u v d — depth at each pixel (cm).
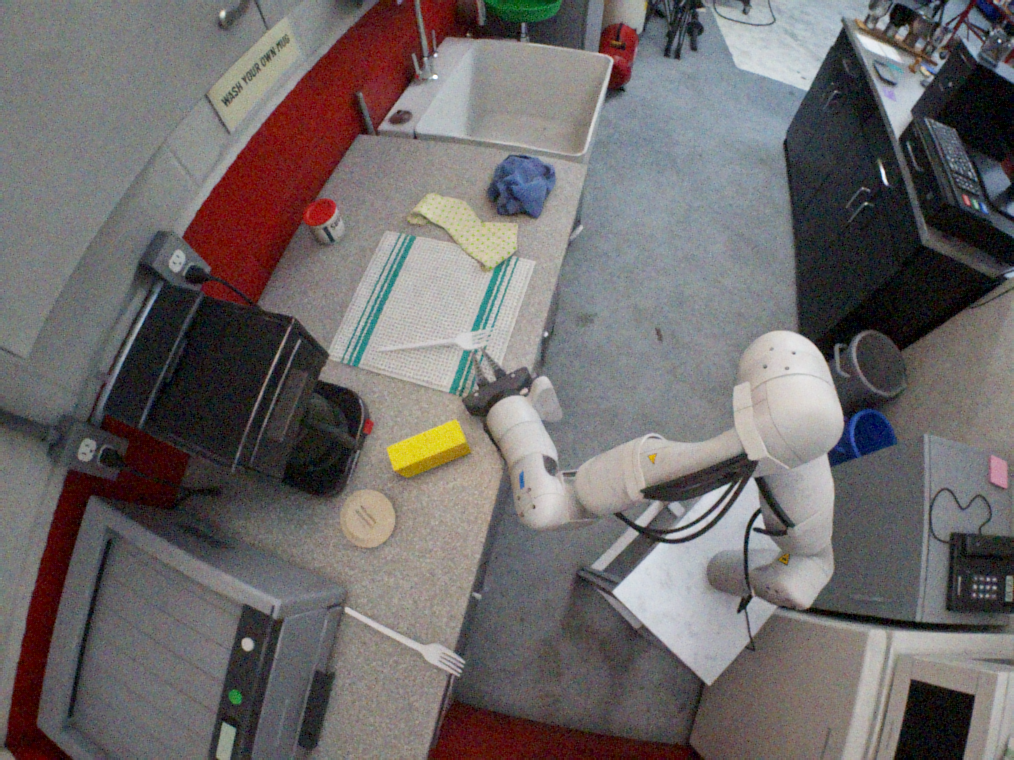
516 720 129.8
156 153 51.9
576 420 173.1
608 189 215.9
